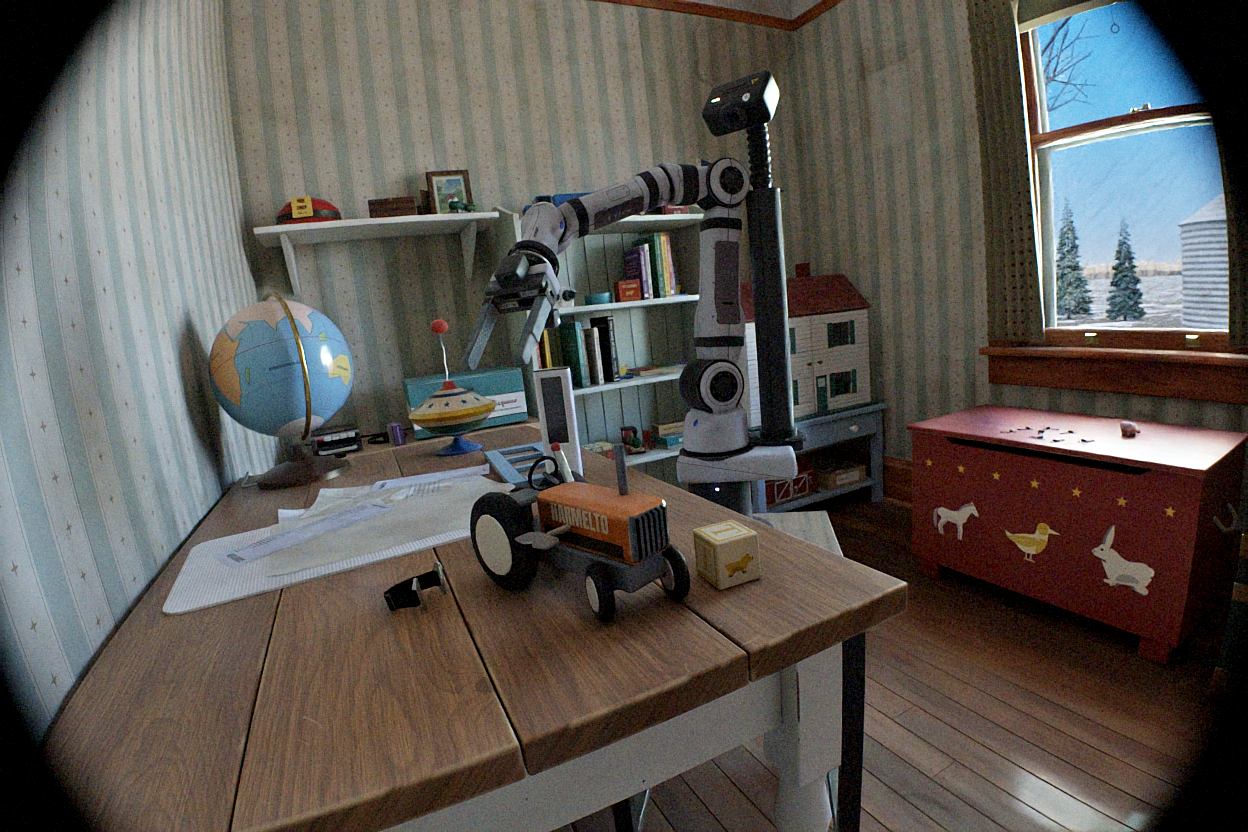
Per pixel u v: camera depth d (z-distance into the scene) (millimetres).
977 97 1875
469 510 735
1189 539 1173
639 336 2445
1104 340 1756
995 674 1370
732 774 1189
